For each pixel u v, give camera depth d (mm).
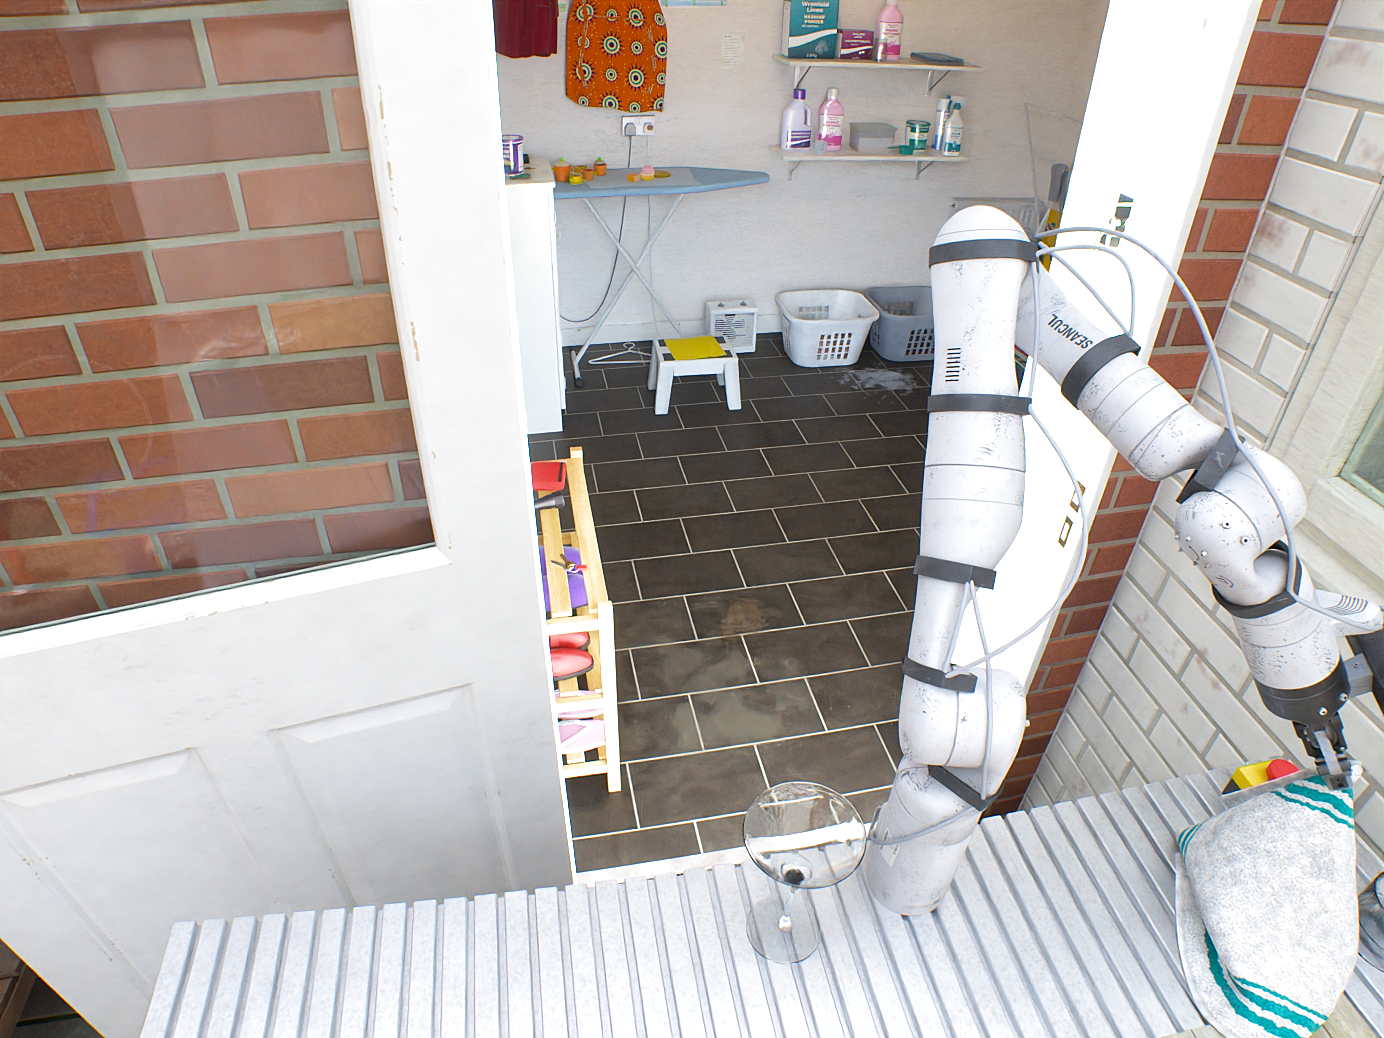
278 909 1322
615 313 4081
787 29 3347
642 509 3006
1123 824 957
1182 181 1036
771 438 3421
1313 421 1032
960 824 768
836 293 4104
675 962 829
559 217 3757
